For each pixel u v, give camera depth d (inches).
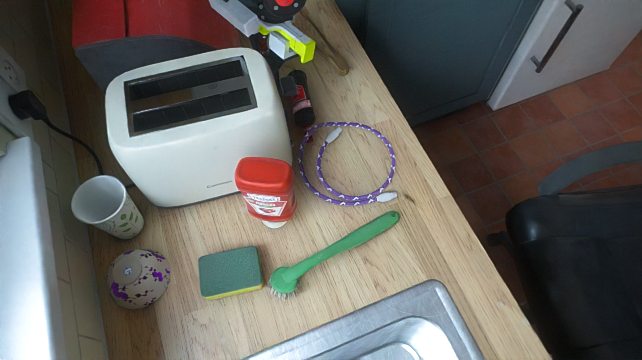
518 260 44.66
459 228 29.10
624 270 43.49
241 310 26.91
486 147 73.40
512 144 73.58
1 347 18.74
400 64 53.93
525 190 69.65
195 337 26.24
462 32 53.30
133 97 25.82
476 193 69.54
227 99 25.80
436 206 29.86
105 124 33.44
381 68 52.56
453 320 26.32
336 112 33.59
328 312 26.76
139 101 25.01
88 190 26.78
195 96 25.11
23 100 24.43
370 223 28.67
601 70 77.97
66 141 32.07
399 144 32.17
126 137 23.94
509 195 69.29
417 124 74.52
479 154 72.83
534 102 77.42
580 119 75.61
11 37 29.35
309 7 38.83
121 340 26.25
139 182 26.48
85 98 34.60
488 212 68.02
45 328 19.06
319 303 27.02
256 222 29.55
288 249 28.64
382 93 34.34
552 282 41.62
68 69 35.99
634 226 45.01
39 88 30.78
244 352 25.81
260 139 25.61
